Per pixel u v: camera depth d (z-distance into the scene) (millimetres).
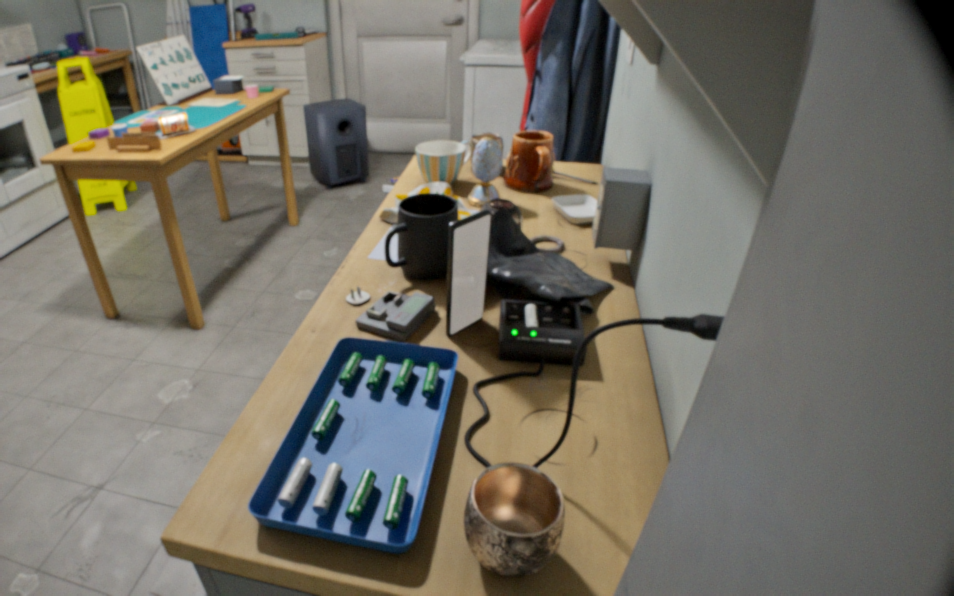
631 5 705
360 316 726
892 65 65
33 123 3098
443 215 756
